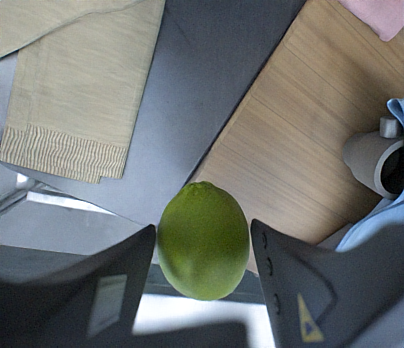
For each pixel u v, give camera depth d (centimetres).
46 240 108.3
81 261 7.7
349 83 22.2
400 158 21.8
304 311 7.4
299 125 22.3
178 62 18.8
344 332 5.6
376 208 22.4
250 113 21.0
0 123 17.4
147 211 21.5
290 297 8.6
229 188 22.5
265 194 23.5
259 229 12.6
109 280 7.6
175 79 19.0
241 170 22.3
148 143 19.9
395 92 23.5
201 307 30.1
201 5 18.0
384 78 22.8
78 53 16.8
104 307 7.3
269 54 20.2
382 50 22.0
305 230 25.7
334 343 6.0
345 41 21.1
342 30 20.8
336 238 25.0
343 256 5.6
